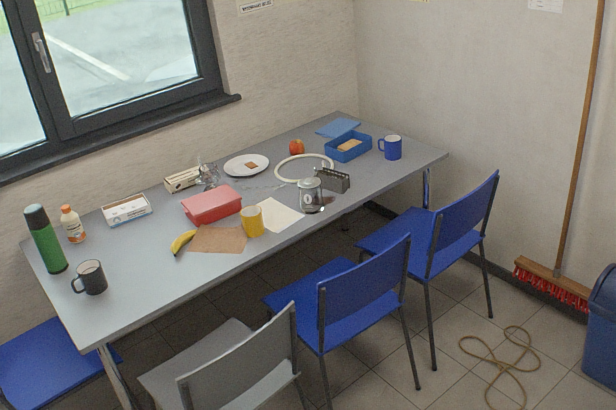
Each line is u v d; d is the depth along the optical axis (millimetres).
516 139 2375
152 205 2280
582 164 2169
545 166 2313
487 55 2317
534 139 2302
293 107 2832
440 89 2601
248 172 2442
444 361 2367
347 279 1717
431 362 2322
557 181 2296
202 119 2516
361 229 3268
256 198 2251
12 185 2082
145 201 2258
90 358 1956
